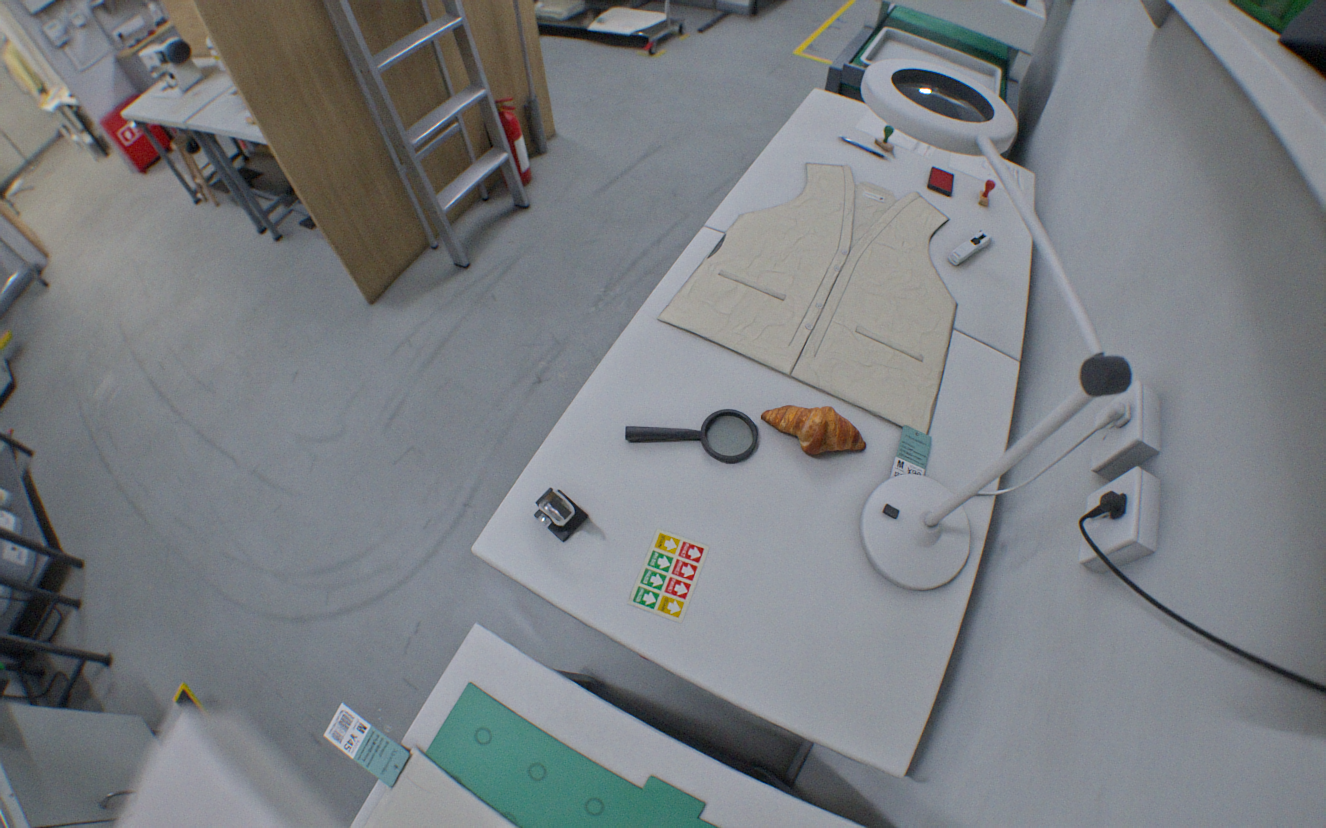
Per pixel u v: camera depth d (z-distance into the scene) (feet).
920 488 2.310
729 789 1.659
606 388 2.668
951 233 3.233
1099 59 2.938
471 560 4.694
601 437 2.541
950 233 3.232
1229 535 0.927
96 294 6.938
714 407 2.608
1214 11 0.553
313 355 5.866
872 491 2.388
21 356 6.363
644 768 1.701
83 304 6.849
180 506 4.912
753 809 1.620
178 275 6.877
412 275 6.419
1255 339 1.006
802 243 3.127
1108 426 1.615
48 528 4.697
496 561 2.264
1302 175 0.842
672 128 7.852
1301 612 0.618
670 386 2.668
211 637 4.228
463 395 5.527
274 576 4.571
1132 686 1.062
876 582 2.190
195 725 0.244
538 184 7.205
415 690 4.126
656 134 7.768
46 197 9.802
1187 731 0.791
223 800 0.220
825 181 3.429
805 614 2.138
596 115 8.114
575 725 1.775
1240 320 1.091
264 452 5.240
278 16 3.233
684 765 1.704
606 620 2.145
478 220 6.873
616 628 2.129
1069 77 3.735
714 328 2.808
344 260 5.480
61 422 5.545
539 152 7.581
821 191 3.377
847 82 4.391
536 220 6.813
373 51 4.348
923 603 2.135
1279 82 0.387
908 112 1.451
